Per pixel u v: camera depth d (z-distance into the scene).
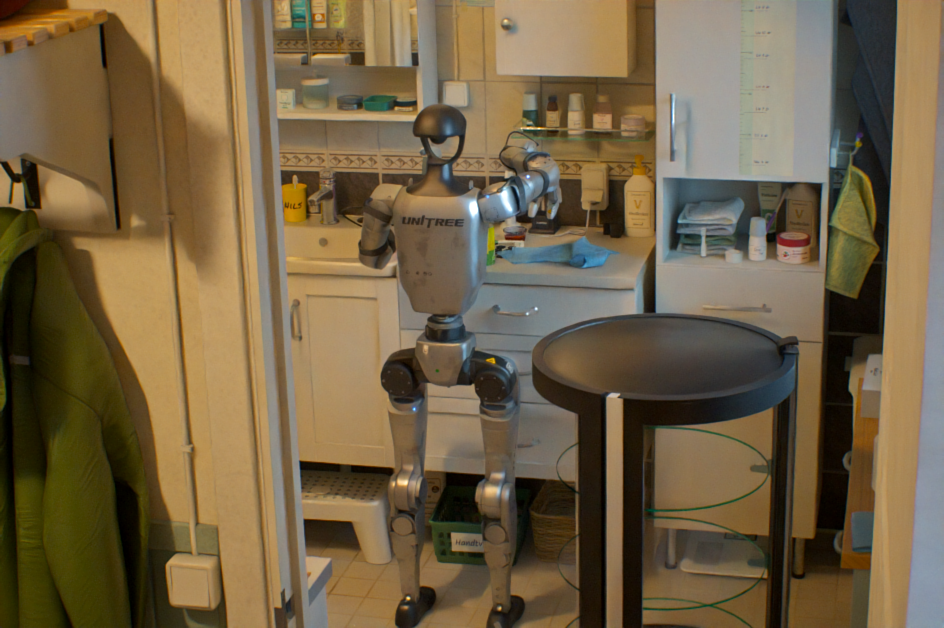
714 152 4.055
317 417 4.435
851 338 4.469
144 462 2.154
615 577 2.901
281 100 4.565
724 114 4.021
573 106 4.379
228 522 2.134
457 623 4.212
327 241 4.603
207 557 2.163
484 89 4.514
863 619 2.896
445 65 4.520
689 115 4.042
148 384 2.117
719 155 4.054
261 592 2.154
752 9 3.929
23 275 2.022
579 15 4.227
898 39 1.685
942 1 0.985
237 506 2.123
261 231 2.035
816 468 4.233
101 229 2.043
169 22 1.963
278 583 2.157
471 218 3.820
